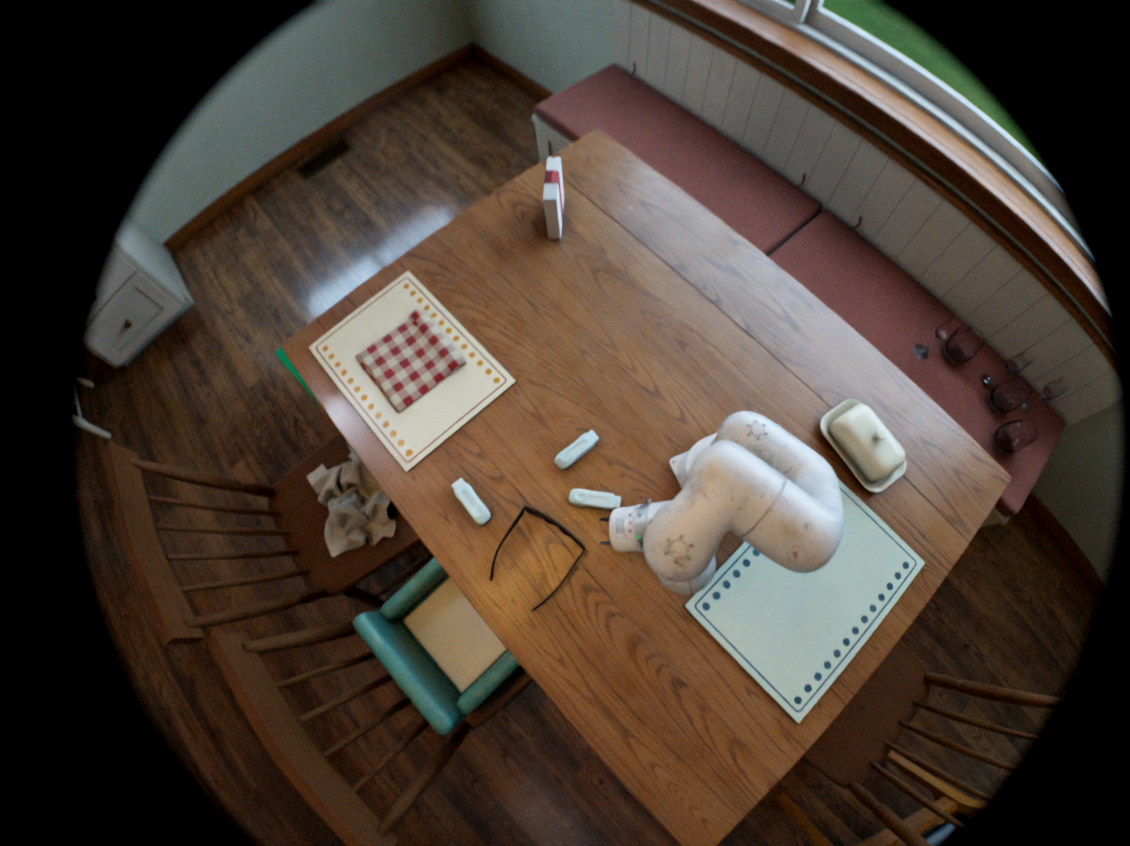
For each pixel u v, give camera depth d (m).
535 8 1.845
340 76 2.043
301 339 1.003
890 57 1.117
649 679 0.794
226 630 1.510
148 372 1.834
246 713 0.642
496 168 2.151
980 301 1.291
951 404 1.281
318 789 0.621
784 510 0.446
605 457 0.917
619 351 0.989
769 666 0.794
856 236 1.466
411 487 0.899
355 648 1.503
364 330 1.002
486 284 1.042
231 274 1.985
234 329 1.890
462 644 1.001
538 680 0.793
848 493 0.888
